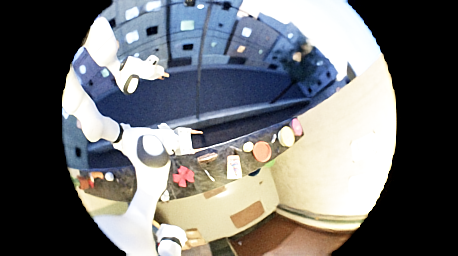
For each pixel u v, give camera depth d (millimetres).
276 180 1390
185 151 322
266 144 650
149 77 382
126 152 137
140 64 253
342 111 429
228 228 908
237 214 1062
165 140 250
